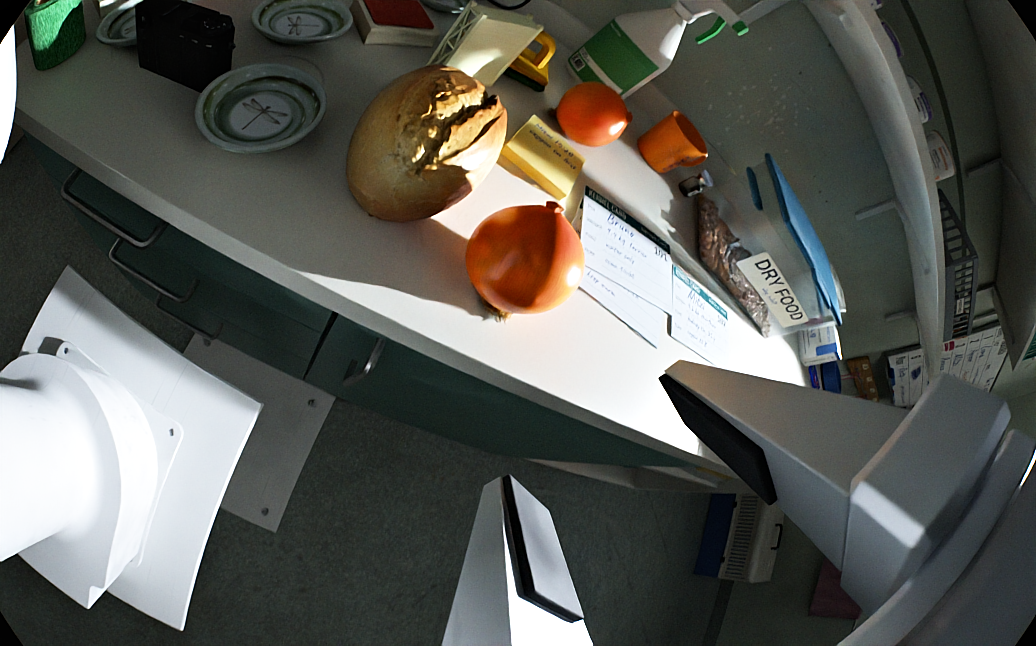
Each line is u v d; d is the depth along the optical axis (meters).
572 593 0.055
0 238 0.315
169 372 0.187
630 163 0.455
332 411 0.969
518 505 0.067
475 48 0.265
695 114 0.530
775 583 1.553
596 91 0.326
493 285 0.225
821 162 0.504
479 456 1.194
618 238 0.380
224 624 0.573
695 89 0.486
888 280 0.663
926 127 0.314
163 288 0.312
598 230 0.364
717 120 0.524
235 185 0.183
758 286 0.483
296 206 0.206
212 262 0.278
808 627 1.191
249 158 0.190
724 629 1.597
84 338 0.145
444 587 0.990
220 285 0.334
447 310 0.252
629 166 0.450
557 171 0.340
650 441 0.362
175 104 0.156
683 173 0.557
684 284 0.444
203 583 0.592
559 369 0.295
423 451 1.093
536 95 0.380
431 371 0.393
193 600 0.550
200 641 0.498
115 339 0.163
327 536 0.854
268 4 0.188
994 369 0.667
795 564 1.528
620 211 0.397
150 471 0.148
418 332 0.237
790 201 0.413
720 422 0.054
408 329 0.235
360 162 0.193
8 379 0.064
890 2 0.179
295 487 0.848
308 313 0.330
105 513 0.093
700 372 0.065
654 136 0.454
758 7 0.307
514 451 0.886
